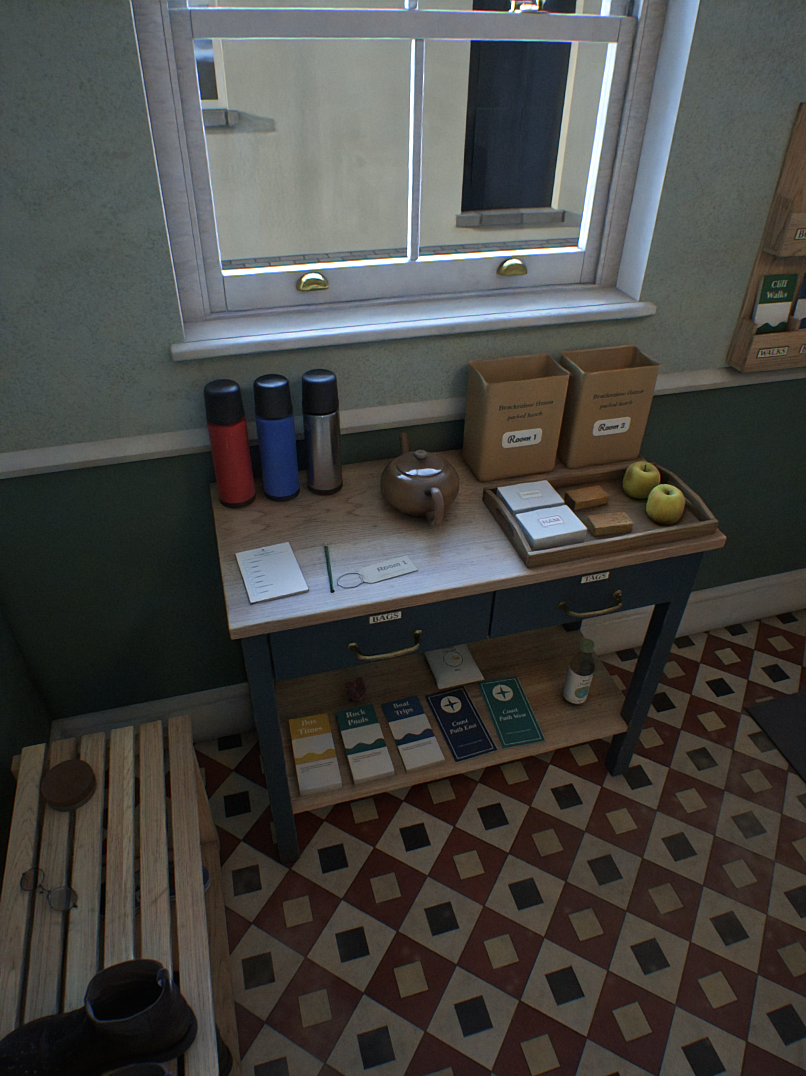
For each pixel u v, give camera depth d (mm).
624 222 1583
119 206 1199
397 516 1474
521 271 1568
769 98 1400
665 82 1385
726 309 1679
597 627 2238
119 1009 1010
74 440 1422
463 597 1350
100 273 1253
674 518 1436
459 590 1306
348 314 1496
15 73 1050
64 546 1558
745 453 1990
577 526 1374
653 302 1612
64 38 1042
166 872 1218
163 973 901
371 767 1694
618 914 1655
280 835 1667
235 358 1417
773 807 1883
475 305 1553
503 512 1419
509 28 1300
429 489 1389
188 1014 987
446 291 1577
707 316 1676
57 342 1302
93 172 1158
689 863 1757
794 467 2084
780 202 1517
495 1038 1447
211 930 1557
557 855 1772
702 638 2390
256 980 1529
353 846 1784
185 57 1189
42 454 1408
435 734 1796
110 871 1216
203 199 1330
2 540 1507
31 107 1081
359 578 1316
